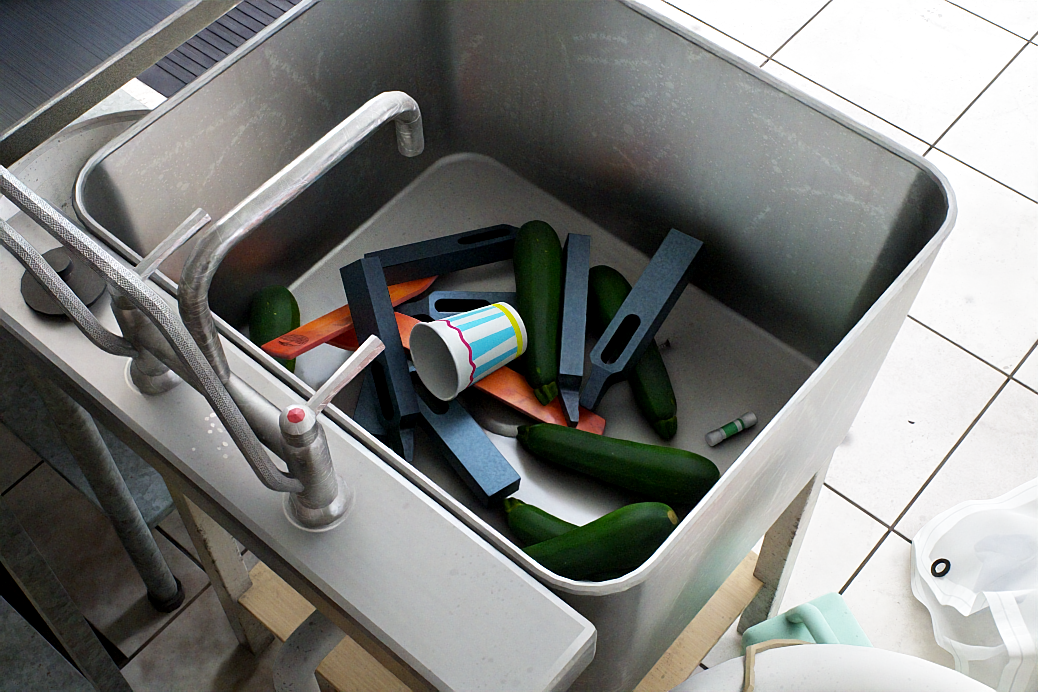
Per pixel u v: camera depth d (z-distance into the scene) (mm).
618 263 1465
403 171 1509
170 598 1824
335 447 981
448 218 1505
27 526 1916
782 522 1530
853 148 1169
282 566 942
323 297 1446
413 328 1305
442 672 884
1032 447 1960
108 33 1202
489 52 1431
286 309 1381
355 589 918
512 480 1273
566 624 901
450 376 1337
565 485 1313
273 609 1653
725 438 1333
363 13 1318
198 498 983
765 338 1406
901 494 1920
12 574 1327
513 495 1307
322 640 1297
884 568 1857
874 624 1811
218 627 1825
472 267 1465
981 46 2426
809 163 1215
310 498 926
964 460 1950
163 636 1819
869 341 1093
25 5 1224
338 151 881
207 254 838
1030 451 1956
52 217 828
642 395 1333
